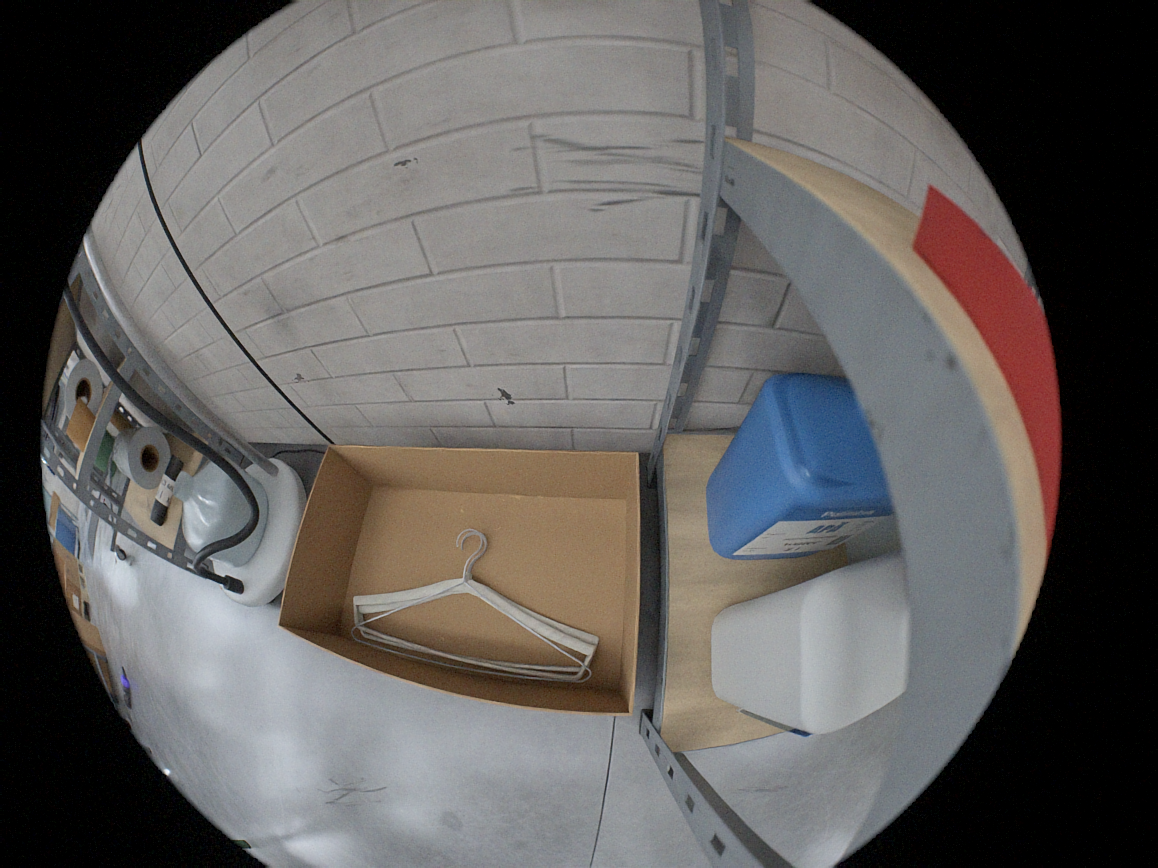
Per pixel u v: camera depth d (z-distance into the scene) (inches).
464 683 14.30
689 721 11.14
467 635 18.60
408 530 22.74
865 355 2.90
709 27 2.67
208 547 12.63
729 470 13.53
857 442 7.70
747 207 5.50
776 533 10.83
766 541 11.74
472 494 23.75
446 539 22.14
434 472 21.39
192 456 23.40
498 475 20.76
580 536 21.34
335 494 20.38
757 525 11.16
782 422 9.36
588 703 12.60
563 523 21.93
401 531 22.74
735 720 10.65
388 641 18.18
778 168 3.92
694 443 18.74
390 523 23.15
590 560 20.44
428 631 18.84
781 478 8.96
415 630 18.90
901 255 2.16
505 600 19.24
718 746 10.09
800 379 9.79
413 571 21.10
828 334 3.69
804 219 3.58
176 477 21.48
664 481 17.84
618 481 20.01
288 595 14.89
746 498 11.46
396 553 21.88
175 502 20.36
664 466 18.27
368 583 20.79
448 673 16.25
